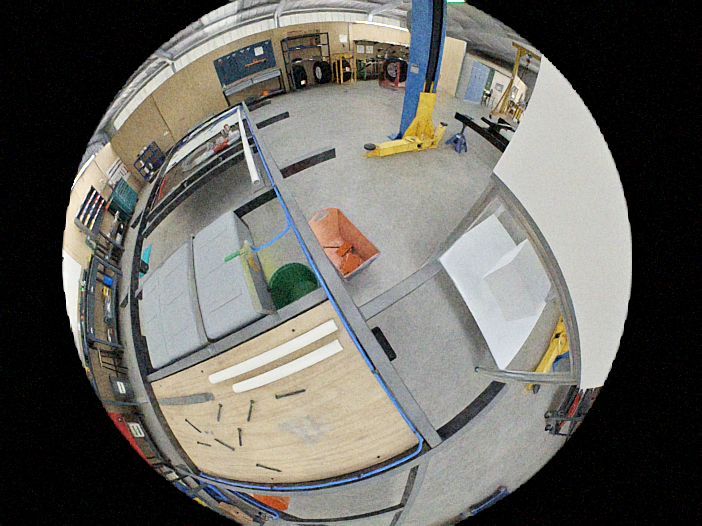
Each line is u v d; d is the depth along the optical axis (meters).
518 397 0.658
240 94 2.713
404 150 1.608
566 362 0.586
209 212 1.479
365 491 0.467
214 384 0.491
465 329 0.978
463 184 1.489
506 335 0.722
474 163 1.660
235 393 0.485
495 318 0.774
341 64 2.619
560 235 0.212
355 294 1.115
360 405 0.481
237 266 0.646
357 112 2.189
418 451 0.330
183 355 0.511
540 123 0.124
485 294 0.836
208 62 1.170
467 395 0.785
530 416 0.492
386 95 2.687
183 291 0.605
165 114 1.571
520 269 0.608
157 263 1.283
